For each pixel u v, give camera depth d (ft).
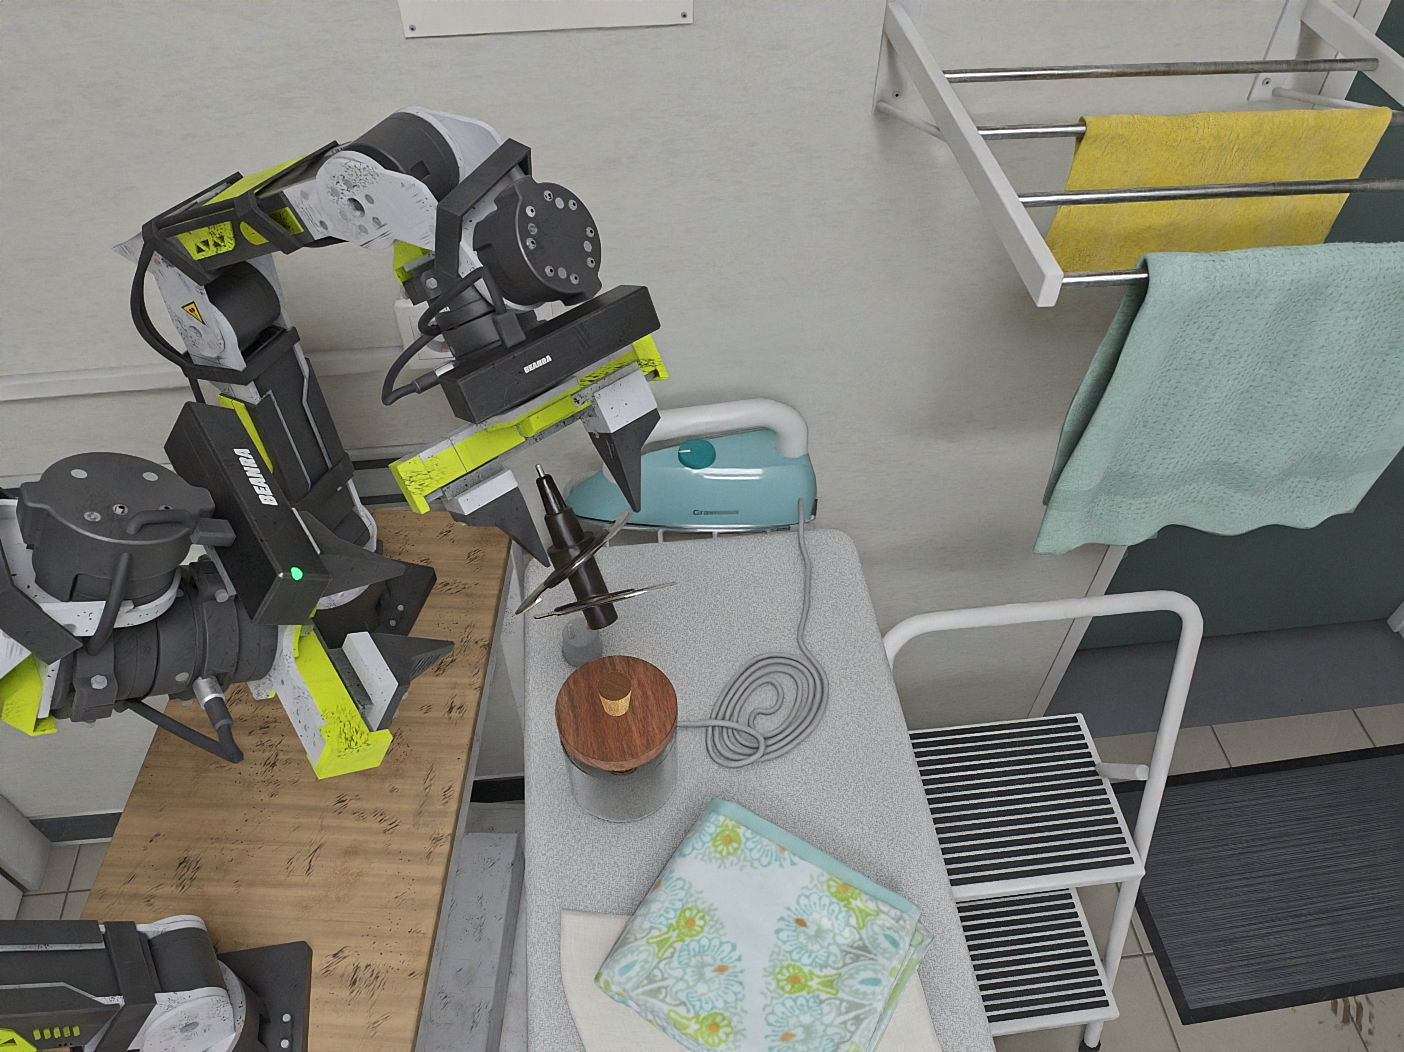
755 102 3.022
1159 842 5.898
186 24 2.670
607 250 3.347
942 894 2.808
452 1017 4.506
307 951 2.692
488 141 1.902
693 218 3.293
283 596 1.414
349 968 2.709
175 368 3.447
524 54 2.839
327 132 2.940
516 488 2.065
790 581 3.526
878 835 2.921
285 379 2.646
